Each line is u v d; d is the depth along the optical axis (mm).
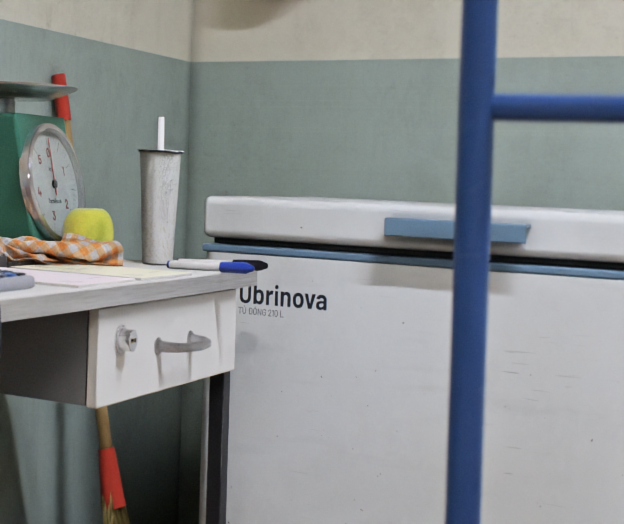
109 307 1565
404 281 2024
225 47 2851
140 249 2711
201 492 2218
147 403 2767
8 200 1929
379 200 2494
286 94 2777
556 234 1900
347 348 2073
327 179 2731
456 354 862
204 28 2878
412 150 2635
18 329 1605
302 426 2115
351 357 2070
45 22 2348
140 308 1635
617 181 2432
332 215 2080
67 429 2472
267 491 2148
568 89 2476
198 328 1791
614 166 2434
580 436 1889
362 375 2061
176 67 2829
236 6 2836
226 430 1929
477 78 851
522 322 1931
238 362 2173
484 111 851
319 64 2738
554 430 1908
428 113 2617
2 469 2278
